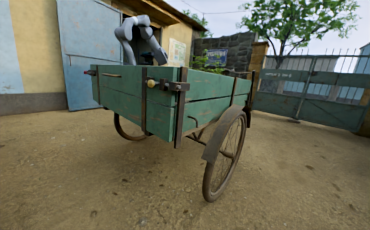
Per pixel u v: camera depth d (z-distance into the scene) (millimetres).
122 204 781
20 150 1135
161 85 425
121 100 677
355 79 2410
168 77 427
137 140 1520
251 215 792
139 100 562
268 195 949
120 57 2831
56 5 1799
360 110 2430
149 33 868
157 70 458
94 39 2326
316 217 798
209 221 737
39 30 1879
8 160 1000
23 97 1902
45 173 928
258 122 2805
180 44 4234
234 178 1095
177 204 819
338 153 1703
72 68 2139
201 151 1467
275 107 3374
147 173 1057
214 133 621
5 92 1759
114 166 1093
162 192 895
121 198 818
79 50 2168
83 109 2396
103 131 1695
